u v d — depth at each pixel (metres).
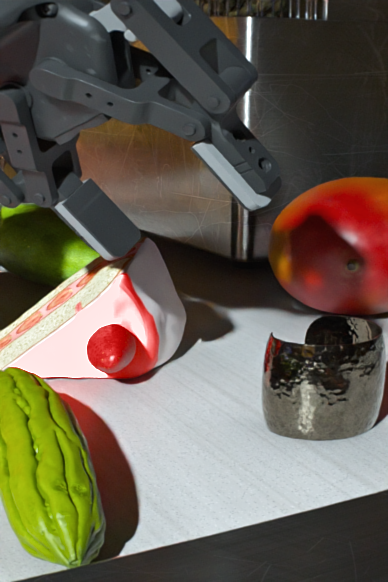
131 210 0.896
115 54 0.392
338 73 0.769
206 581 0.284
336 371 0.445
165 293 0.566
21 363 0.527
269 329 0.639
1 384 0.423
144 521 0.376
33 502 0.331
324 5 0.760
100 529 0.338
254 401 0.508
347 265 0.611
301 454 0.442
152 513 0.383
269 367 0.457
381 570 0.291
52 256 0.705
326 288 0.626
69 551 0.319
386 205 0.627
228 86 0.366
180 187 0.823
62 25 0.373
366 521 0.323
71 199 0.450
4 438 0.377
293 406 0.452
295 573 0.289
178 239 0.837
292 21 0.736
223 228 0.780
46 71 0.382
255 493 0.402
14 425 0.381
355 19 0.775
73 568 0.290
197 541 0.309
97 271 0.559
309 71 0.755
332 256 0.616
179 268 0.809
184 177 0.816
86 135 0.949
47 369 0.530
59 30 0.376
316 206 0.633
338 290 0.624
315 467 0.428
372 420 0.468
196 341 0.610
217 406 0.500
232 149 0.388
